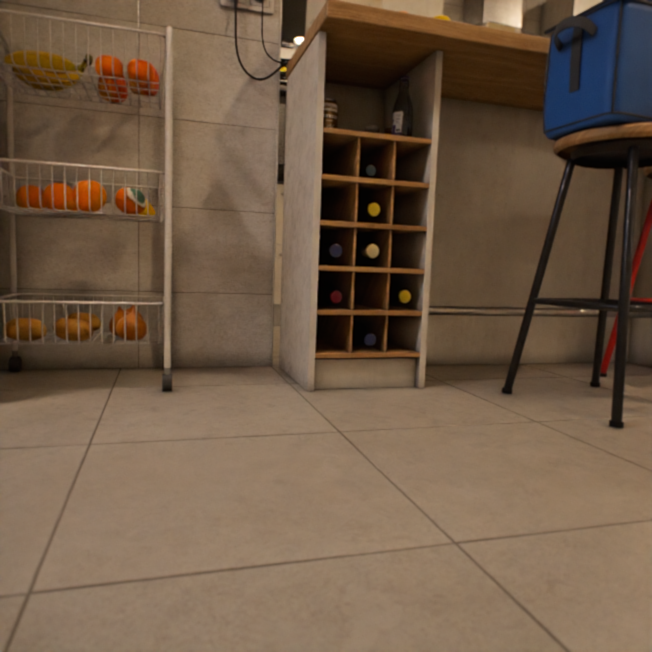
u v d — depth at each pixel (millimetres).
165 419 1120
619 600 547
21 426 1038
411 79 1562
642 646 479
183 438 1003
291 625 490
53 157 1527
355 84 1705
